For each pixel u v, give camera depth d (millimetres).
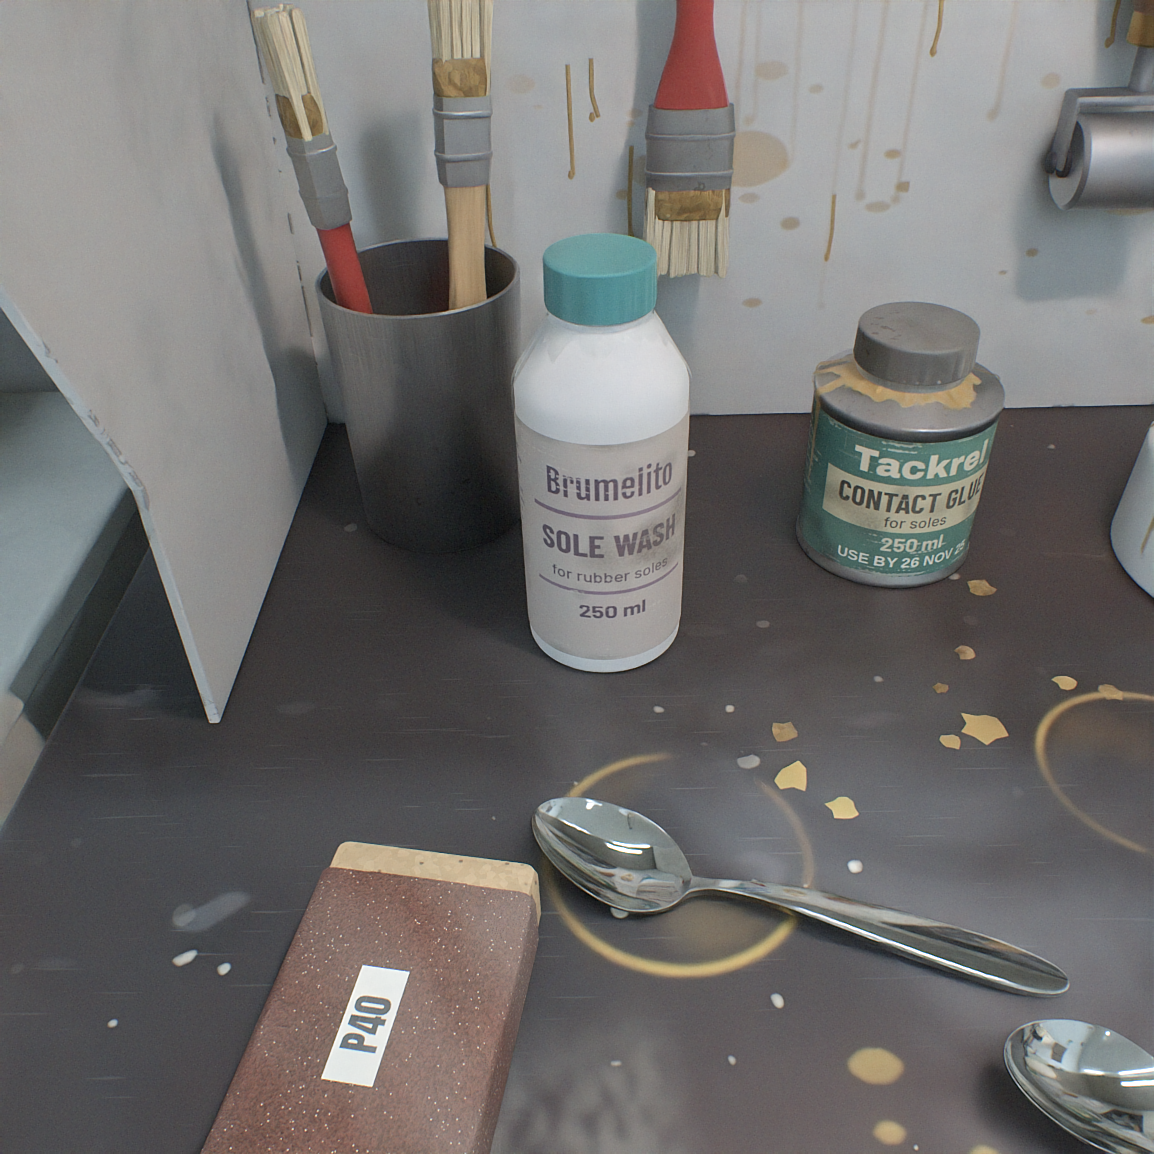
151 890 329
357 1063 256
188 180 364
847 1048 284
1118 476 496
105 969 308
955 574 442
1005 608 424
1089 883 322
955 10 435
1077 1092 269
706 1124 269
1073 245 495
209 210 384
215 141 391
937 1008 292
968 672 396
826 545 440
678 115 432
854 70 449
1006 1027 287
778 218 487
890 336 396
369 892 295
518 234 491
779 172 474
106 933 317
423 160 471
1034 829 339
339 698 393
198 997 300
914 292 509
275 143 466
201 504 369
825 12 435
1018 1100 272
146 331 326
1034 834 337
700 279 504
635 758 366
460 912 289
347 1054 258
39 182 264
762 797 352
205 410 375
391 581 447
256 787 360
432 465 432
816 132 464
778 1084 277
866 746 368
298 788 360
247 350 423
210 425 380
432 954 279
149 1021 295
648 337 333
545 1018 293
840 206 483
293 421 487
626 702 388
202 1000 299
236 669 402
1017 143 467
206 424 376
